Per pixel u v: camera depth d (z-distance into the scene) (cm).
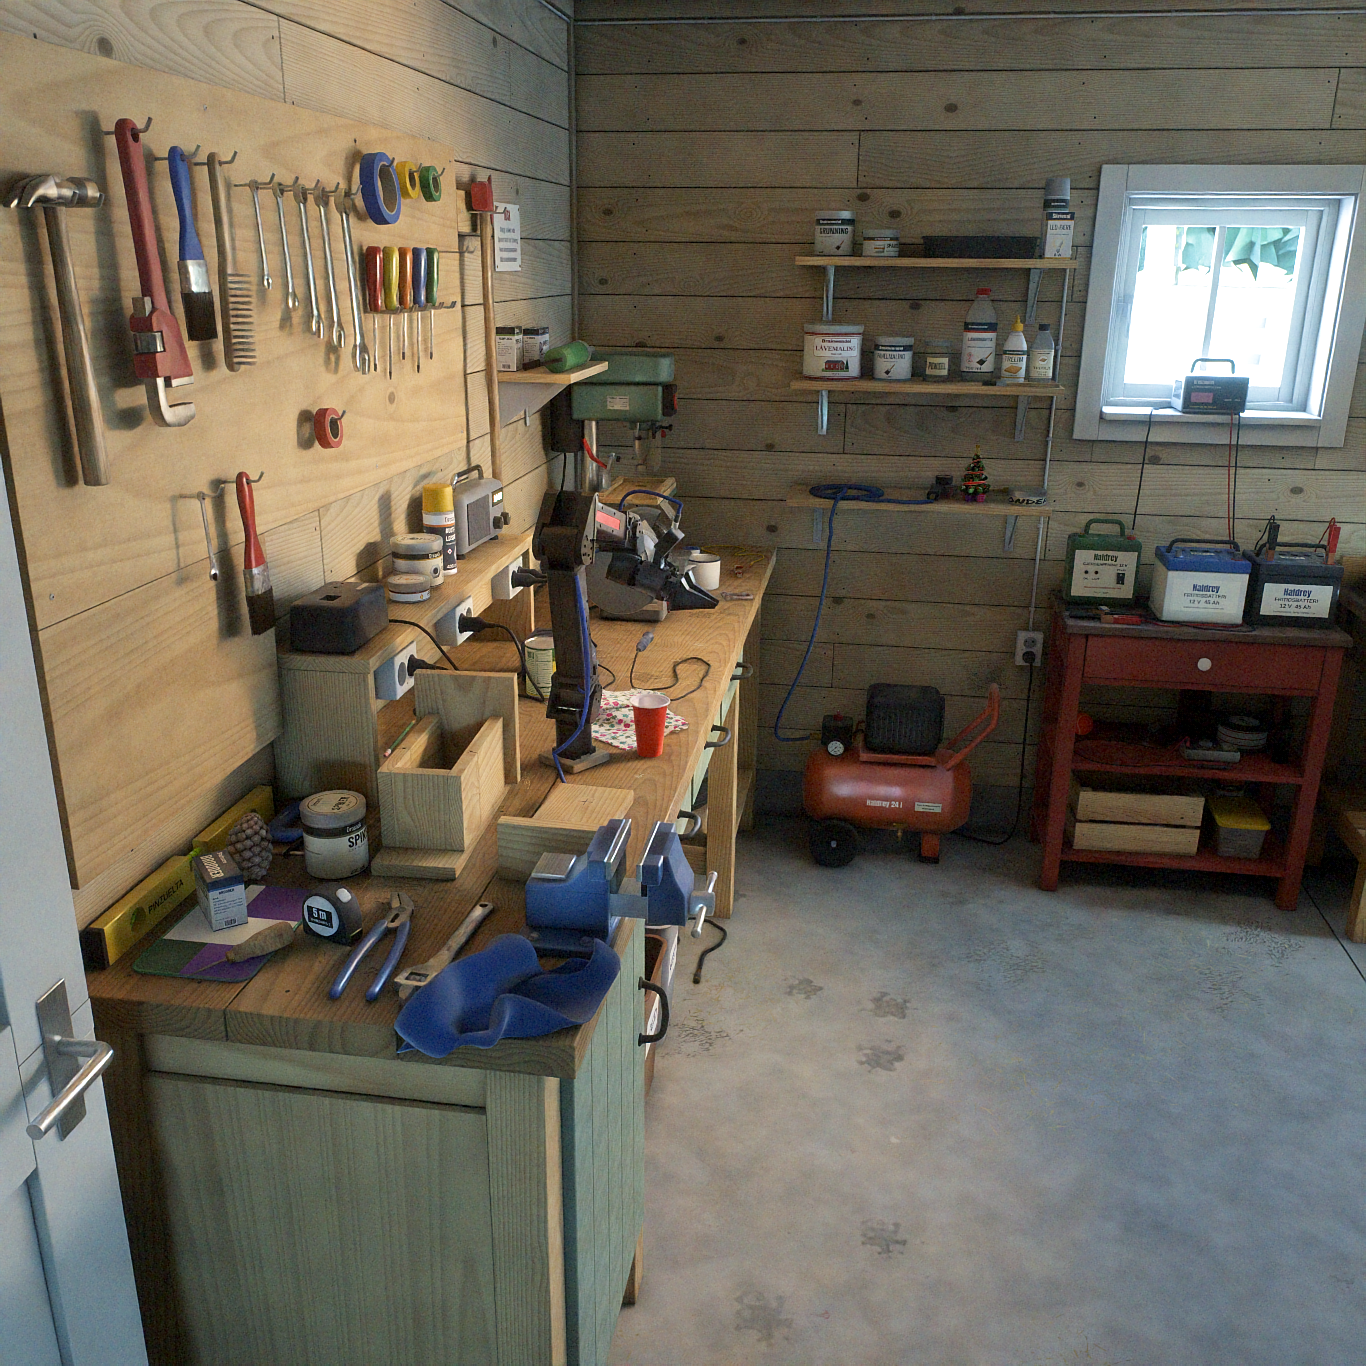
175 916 163.2
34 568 133.4
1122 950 331.6
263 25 180.0
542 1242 148.4
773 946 331.6
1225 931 341.6
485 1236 149.5
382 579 236.1
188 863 168.0
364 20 213.4
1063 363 351.6
